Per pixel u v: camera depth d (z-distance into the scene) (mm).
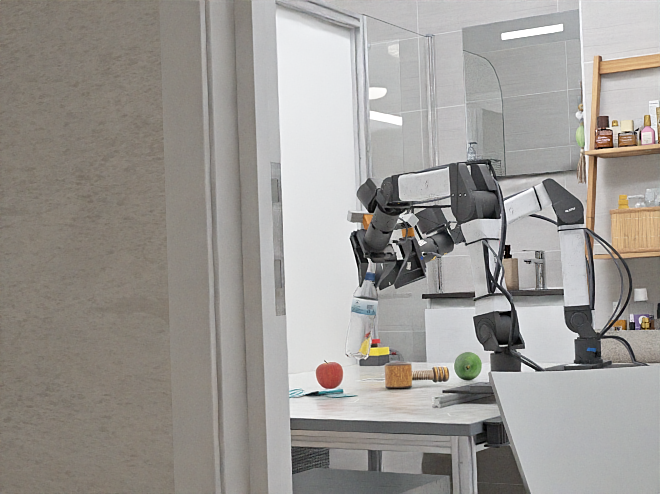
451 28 4728
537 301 4079
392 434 2098
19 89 1508
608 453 1548
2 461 1518
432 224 2867
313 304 3432
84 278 1447
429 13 4780
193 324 1343
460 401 2349
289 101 3373
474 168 2490
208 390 1331
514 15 4587
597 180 3843
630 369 1605
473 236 2428
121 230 1416
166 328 1379
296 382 3010
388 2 4879
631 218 3561
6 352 1516
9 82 1517
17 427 1504
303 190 3415
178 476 1352
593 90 3790
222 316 1341
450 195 2457
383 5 4891
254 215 1371
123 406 1412
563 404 1542
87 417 1442
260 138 1378
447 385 2764
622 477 1547
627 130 3644
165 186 1366
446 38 4739
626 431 1570
